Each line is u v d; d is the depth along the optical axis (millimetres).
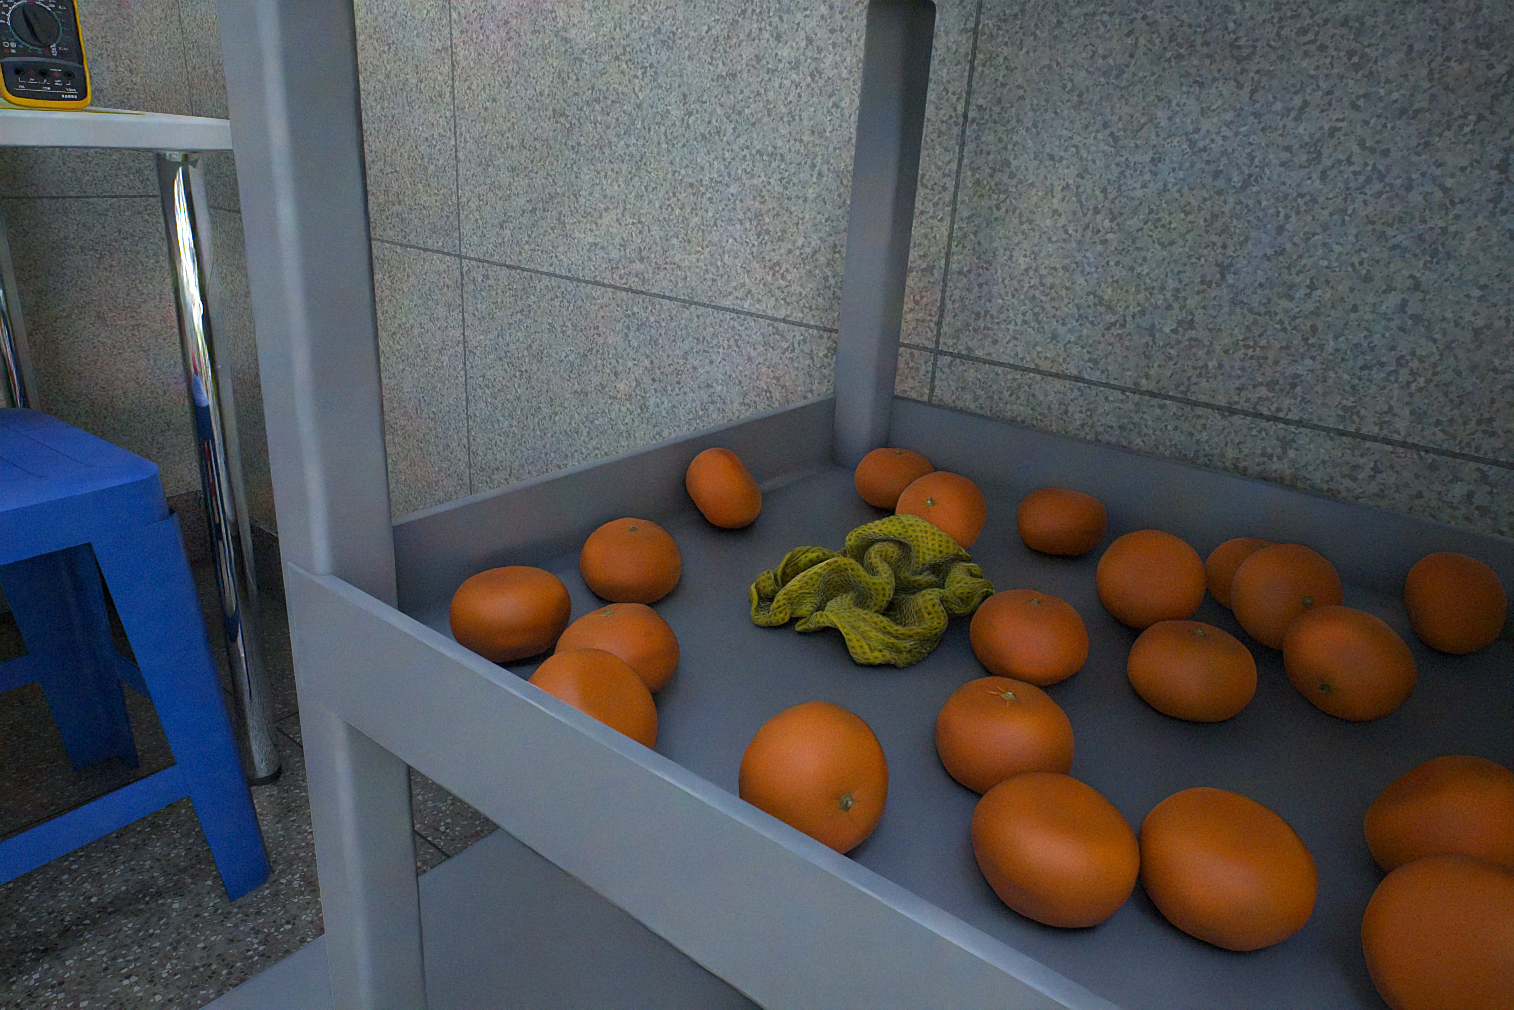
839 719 331
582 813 325
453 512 484
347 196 369
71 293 1476
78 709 1150
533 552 533
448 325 1160
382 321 1241
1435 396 587
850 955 265
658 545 505
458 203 1095
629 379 998
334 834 455
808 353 856
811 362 857
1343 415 619
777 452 693
